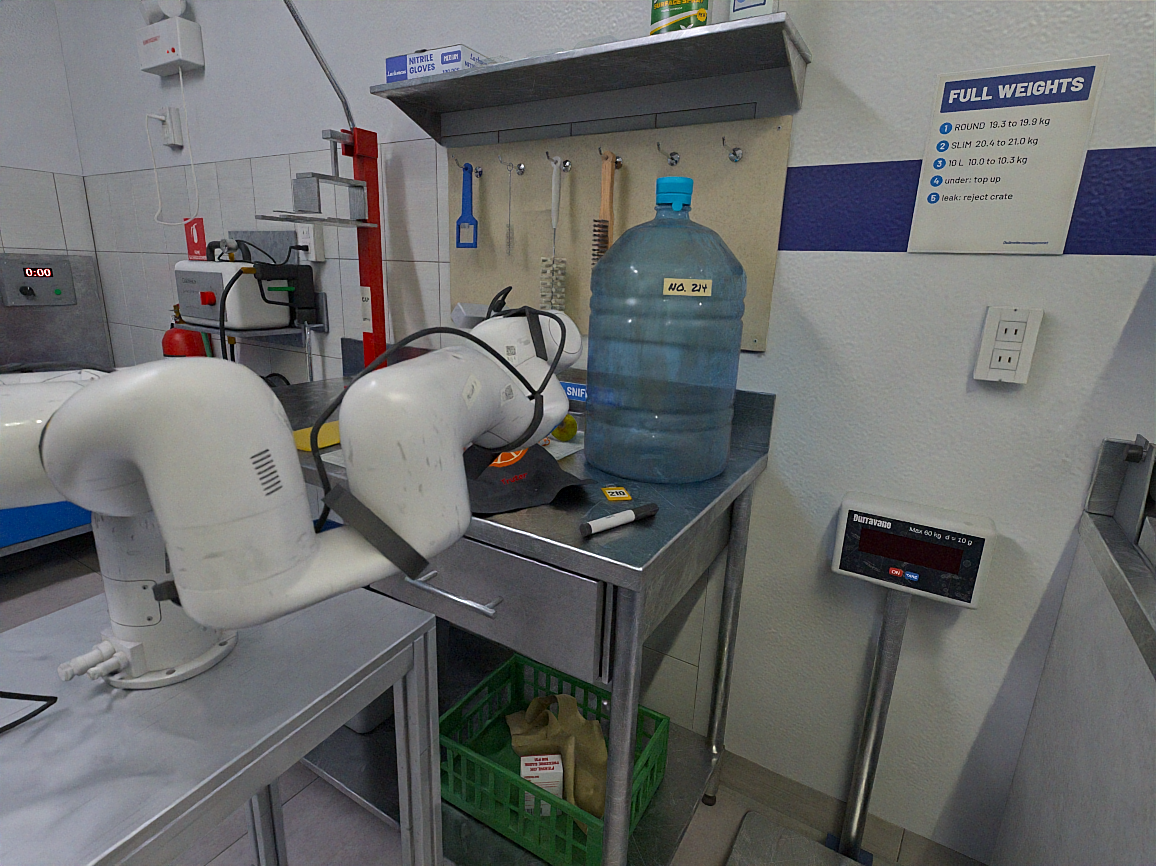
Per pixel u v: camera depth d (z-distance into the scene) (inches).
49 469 13.93
